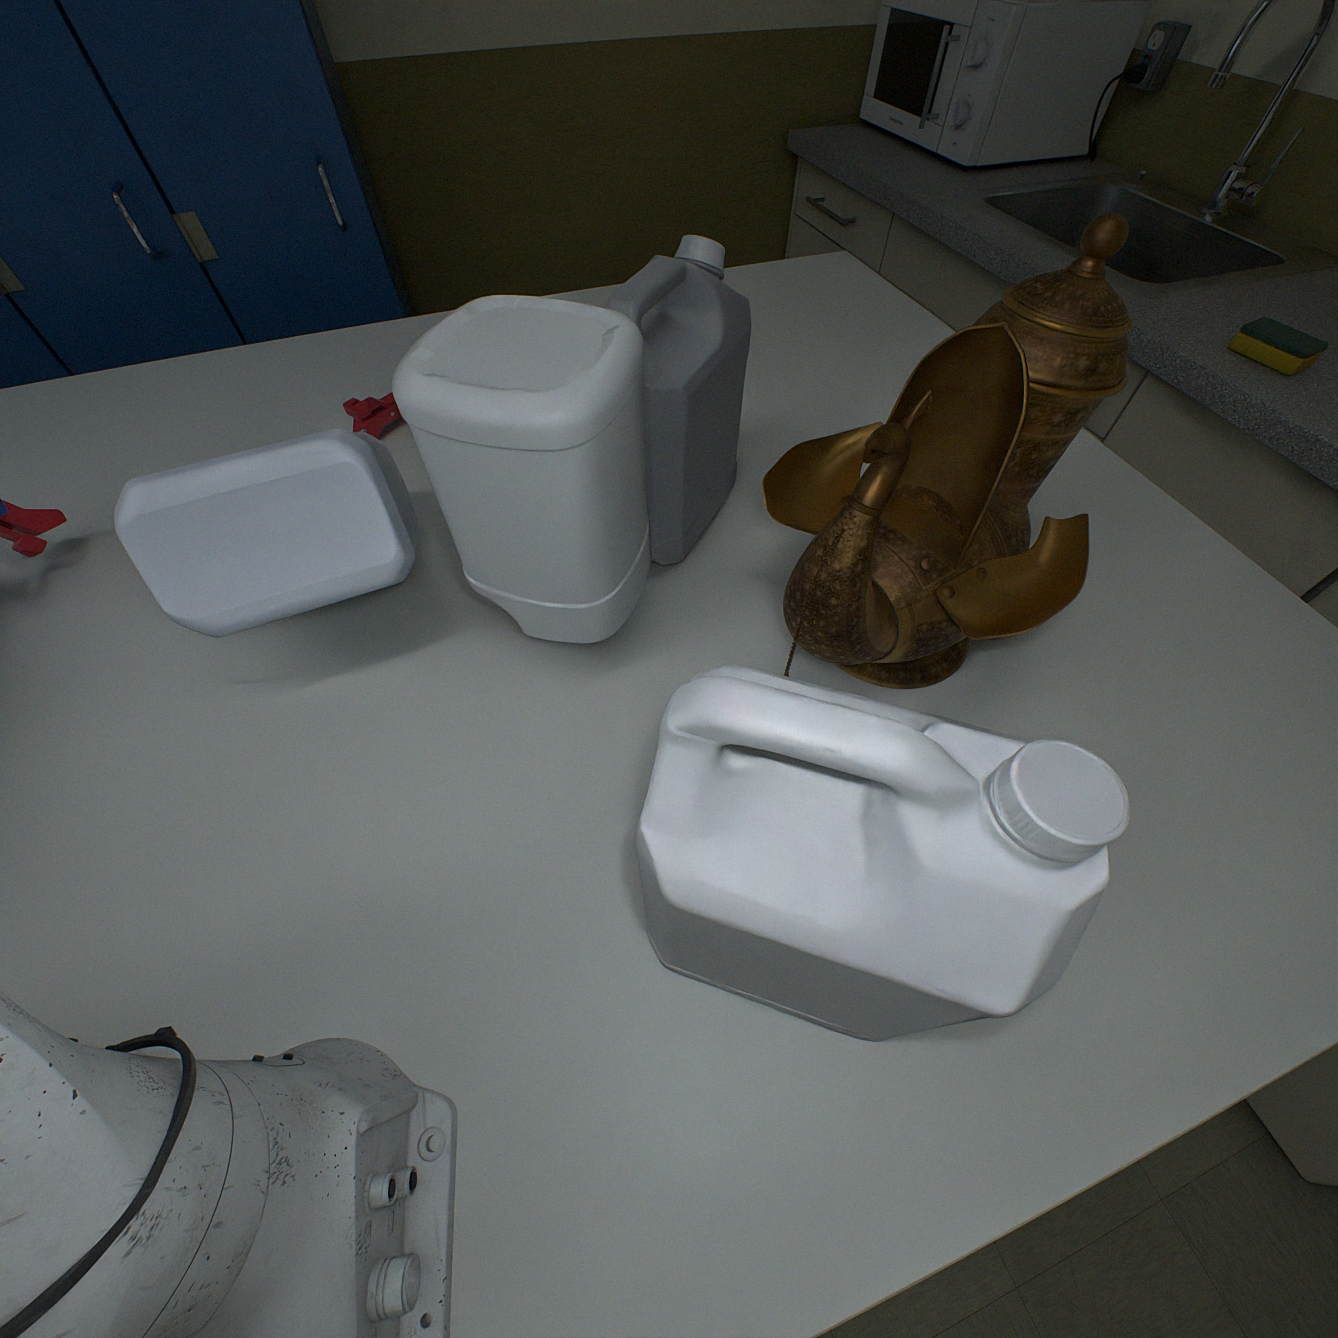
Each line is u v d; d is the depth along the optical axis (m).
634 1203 0.344
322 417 0.827
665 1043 0.392
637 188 1.527
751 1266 0.328
